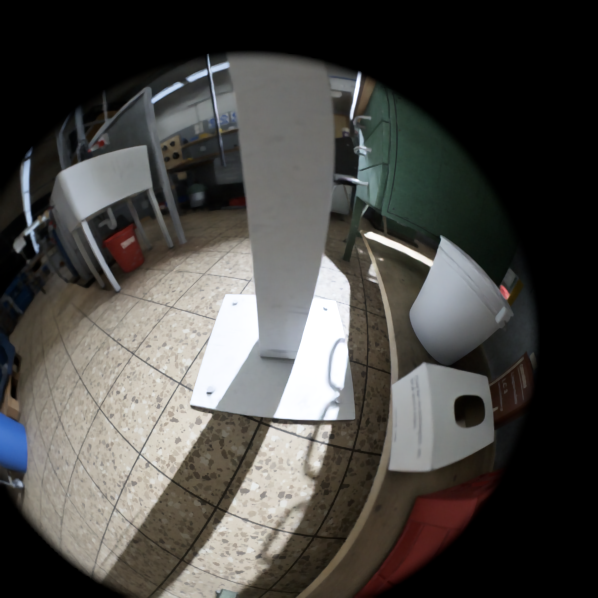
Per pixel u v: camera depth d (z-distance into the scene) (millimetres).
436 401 91
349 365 411
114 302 744
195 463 309
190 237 1170
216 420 374
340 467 270
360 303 564
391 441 137
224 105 608
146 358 499
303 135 71
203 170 1756
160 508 223
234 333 511
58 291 1383
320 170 103
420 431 93
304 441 325
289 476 279
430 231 181
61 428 317
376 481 117
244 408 376
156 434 352
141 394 422
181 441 342
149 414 385
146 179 570
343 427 328
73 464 241
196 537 178
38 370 505
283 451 317
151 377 455
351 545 57
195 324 566
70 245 713
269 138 81
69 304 922
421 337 205
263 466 300
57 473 182
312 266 212
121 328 604
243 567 114
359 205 491
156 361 489
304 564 104
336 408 349
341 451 294
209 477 288
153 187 724
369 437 298
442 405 86
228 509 236
